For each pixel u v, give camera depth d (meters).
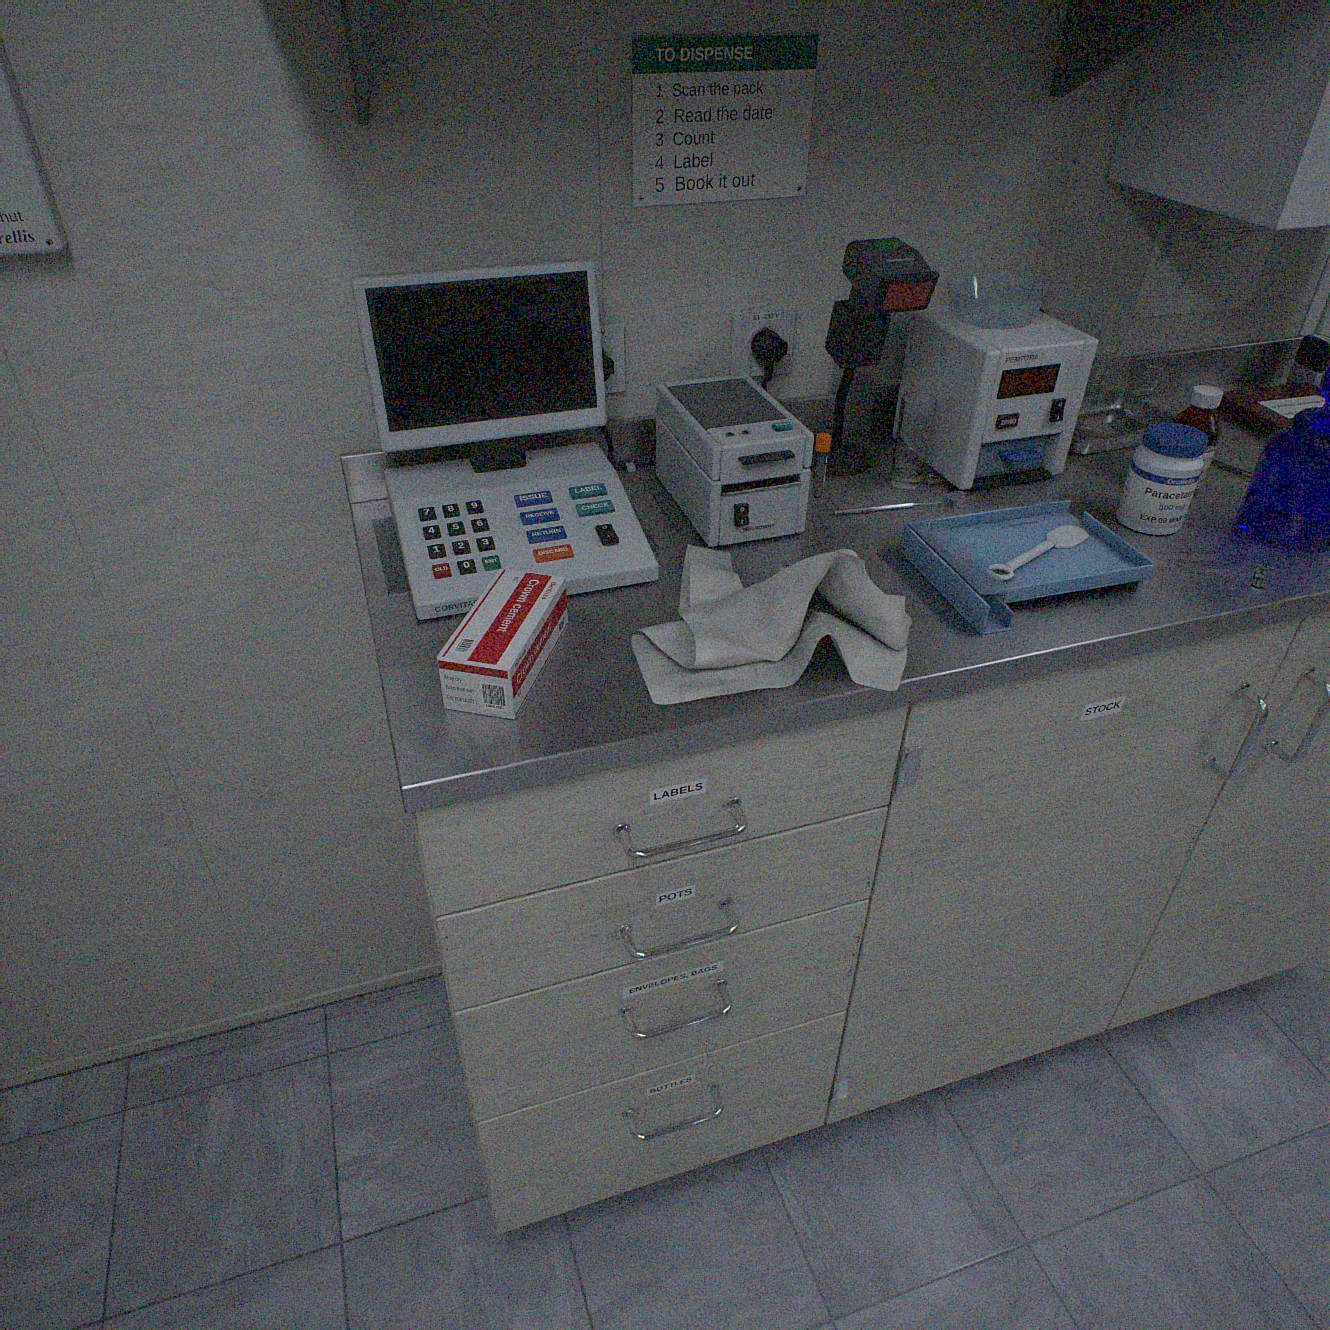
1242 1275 1.354
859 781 0.982
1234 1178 1.460
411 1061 1.597
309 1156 1.473
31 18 0.850
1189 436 1.083
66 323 0.988
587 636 0.955
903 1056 1.355
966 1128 1.517
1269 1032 1.655
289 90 0.938
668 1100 1.220
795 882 1.045
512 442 1.096
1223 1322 1.308
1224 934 1.463
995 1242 1.385
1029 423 1.174
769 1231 1.394
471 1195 1.430
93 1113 1.522
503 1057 1.057
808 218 1.171
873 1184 1.448
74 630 1.172
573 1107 1.159
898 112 1.134
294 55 0.923
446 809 0.828
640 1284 1.338
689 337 1.209
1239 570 1.067
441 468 1.116
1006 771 1.052
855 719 0.927
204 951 1.531
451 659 0.830
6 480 1.054
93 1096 1.544
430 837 0.840
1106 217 1.300
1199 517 1.163
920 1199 1.431
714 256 1.161
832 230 1.189
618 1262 1.360
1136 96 1.198
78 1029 1.540
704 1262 1.361
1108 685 1.023
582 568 1.009
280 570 1.212
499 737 0.835
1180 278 1.391
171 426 1.076
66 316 0.985
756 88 1.066
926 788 1.024
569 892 0.938
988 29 1.113
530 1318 1.304
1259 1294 1.336
